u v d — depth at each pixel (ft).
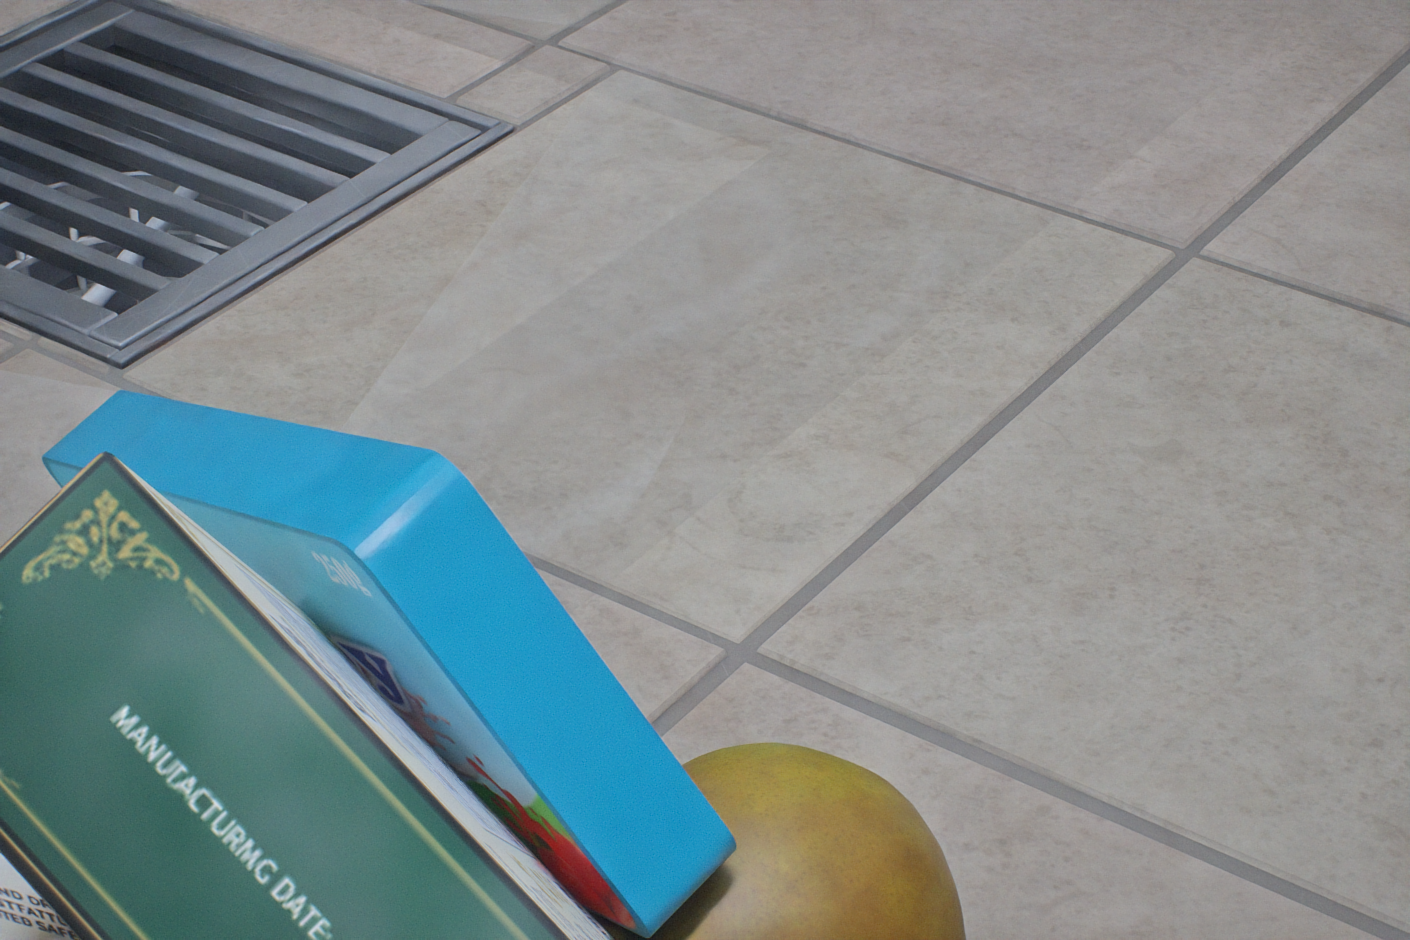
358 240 2.313
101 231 2.344
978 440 2.094
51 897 0.986
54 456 1.645
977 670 1.859
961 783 1.767
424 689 1.341
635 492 2.023
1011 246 2.326
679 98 2.534
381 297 2.239
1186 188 2.415
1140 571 1.954
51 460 1.647
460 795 1.206
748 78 2.572
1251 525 2.002
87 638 1.001
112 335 2.186
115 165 2.780
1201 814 1.745
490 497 2.014
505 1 2.703
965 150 2.464
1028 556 1.966
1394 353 2.198
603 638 1.878
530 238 2.321
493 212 2.355
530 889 1.038
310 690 0.997
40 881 0.987
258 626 1.001
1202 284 2.280
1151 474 2.053
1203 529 1.997
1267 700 1.839
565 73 2.570
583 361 2.166
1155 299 2.259
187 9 2.677
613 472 2.043
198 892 0.986
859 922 1.406
